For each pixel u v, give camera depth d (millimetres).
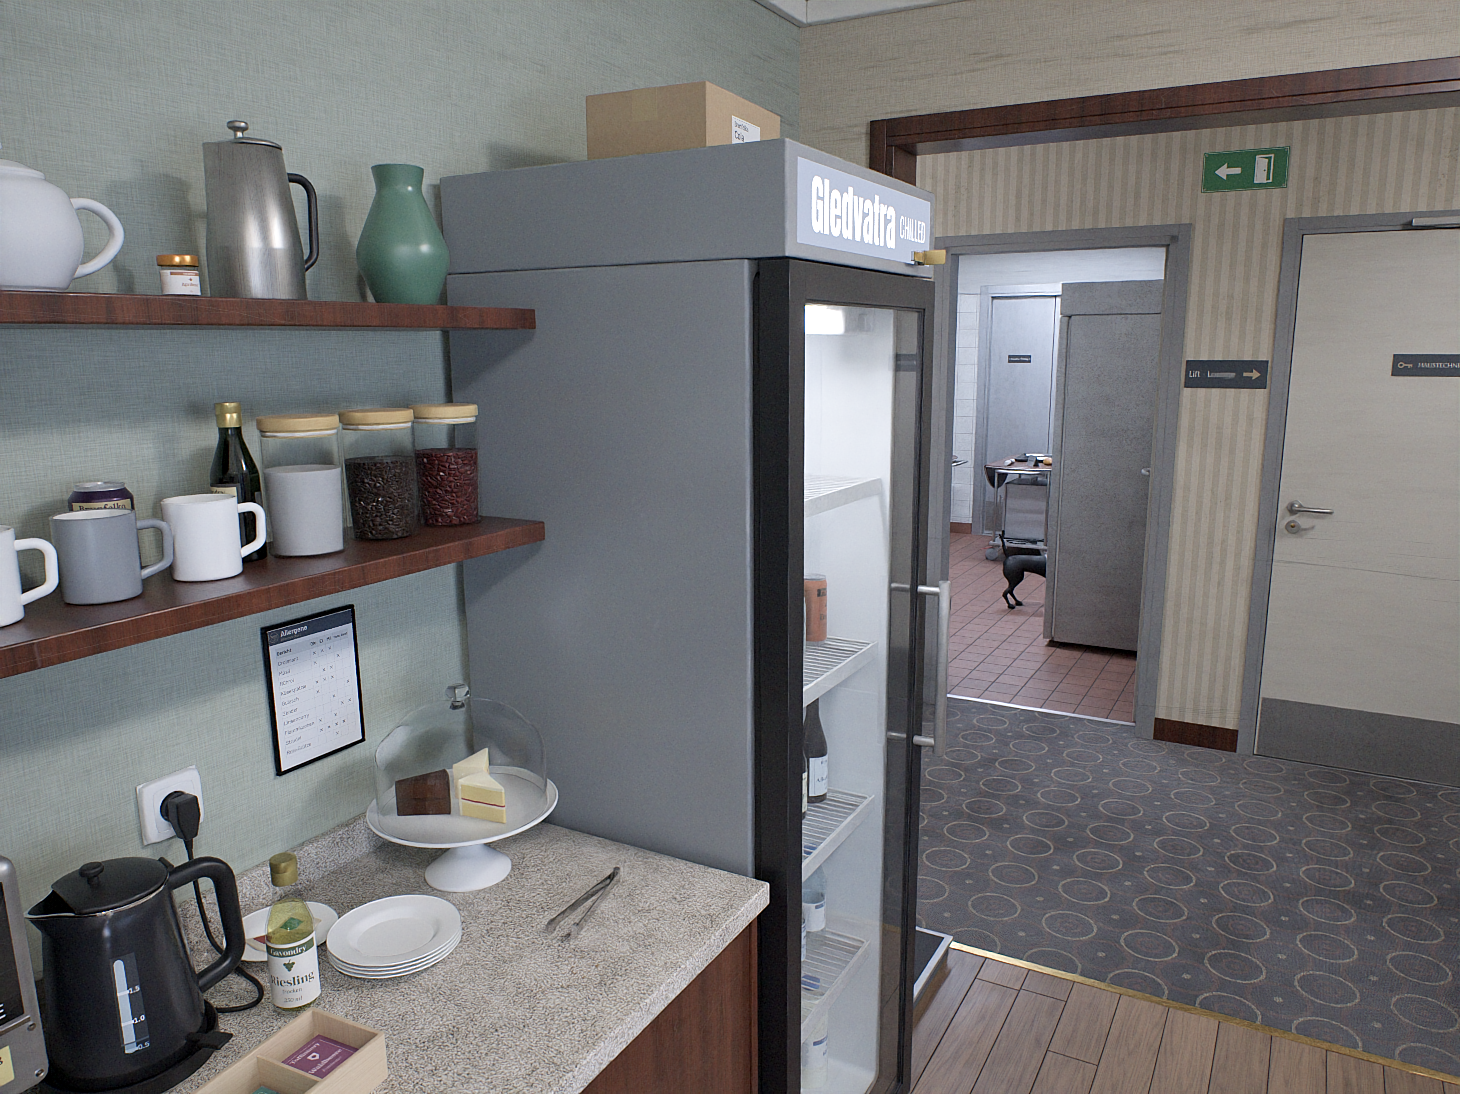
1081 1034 2580
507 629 1745
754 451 1471
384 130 1571
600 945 1391
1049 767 4215
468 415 1544
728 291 1433
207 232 1229
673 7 2203
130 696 1305
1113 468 5555
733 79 2444
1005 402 9100
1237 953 2915
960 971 2847
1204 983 2780
